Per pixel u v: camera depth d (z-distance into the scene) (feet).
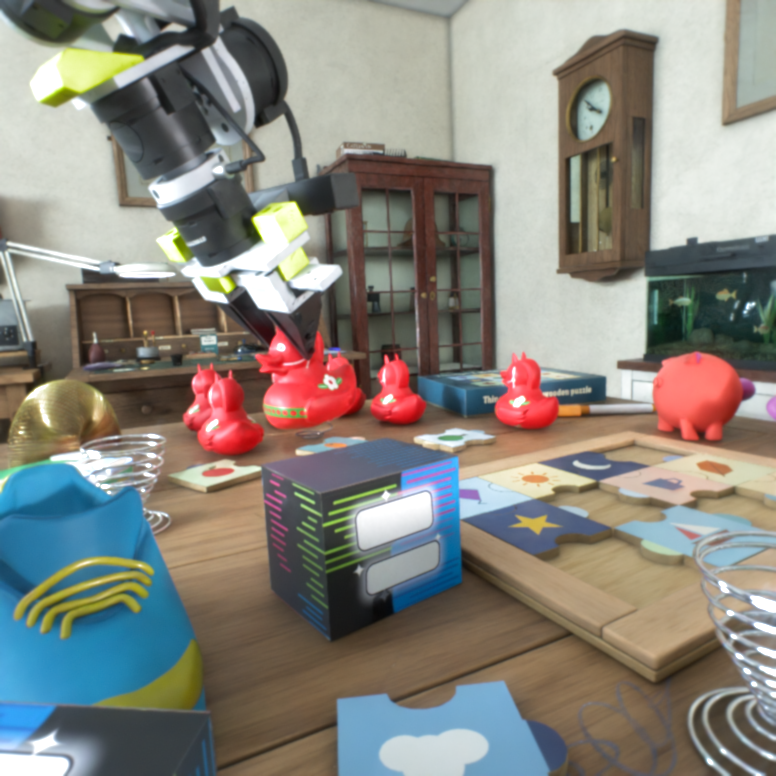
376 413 2.512
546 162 7.869
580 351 7.657
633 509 1.330
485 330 9.158
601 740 0.658
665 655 0.753
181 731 0.405
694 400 1.956
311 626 0.926
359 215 7.988
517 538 1.147
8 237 7.223
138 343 7.376
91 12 1.007
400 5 9.119
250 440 2.051
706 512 1.291
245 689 0.777
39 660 0.614
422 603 0.982
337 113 8.929
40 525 0.692
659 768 0.615
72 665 0.608
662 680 0.757
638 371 5.496
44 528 0.693
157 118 1.114
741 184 5.498
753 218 5.429
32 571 0.684
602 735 0.666
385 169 8.084
